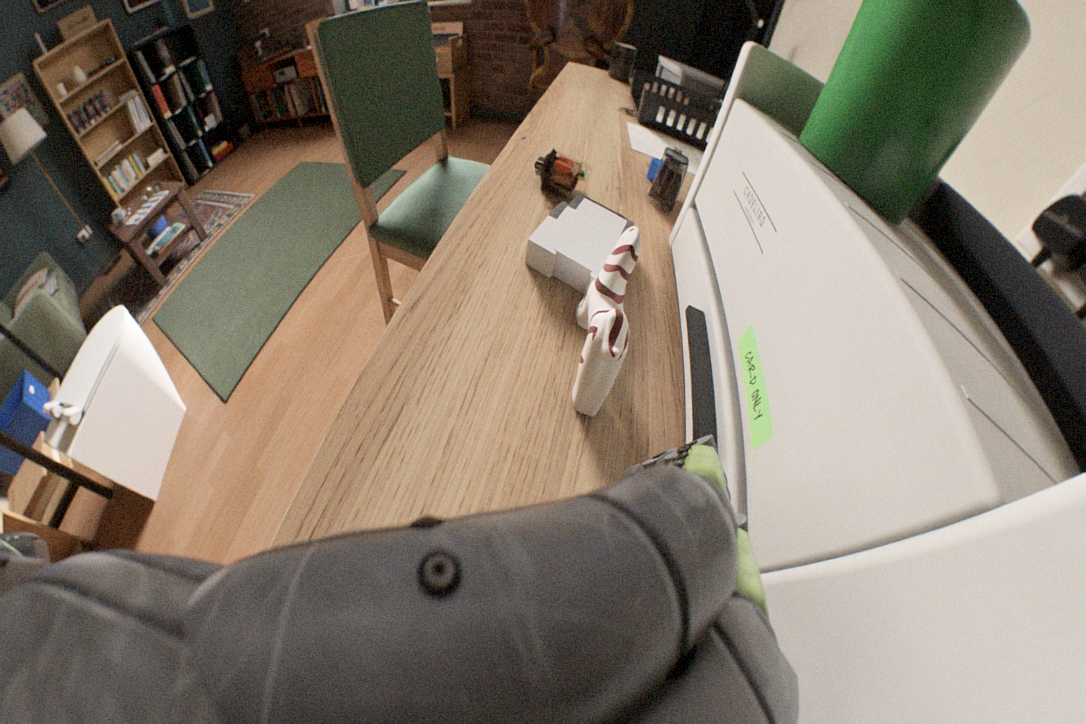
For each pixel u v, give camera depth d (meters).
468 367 0.204
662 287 0.238
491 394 0.193
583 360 0.169
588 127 0.443
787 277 0.088
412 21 0.592
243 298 1.356
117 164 1.746
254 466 0.913
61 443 0.493
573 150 0.385
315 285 1.360
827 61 0.257
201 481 0.875
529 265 0.253
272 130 3.014
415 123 0.747
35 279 1.070
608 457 0.167
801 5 0.294
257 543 0.780
